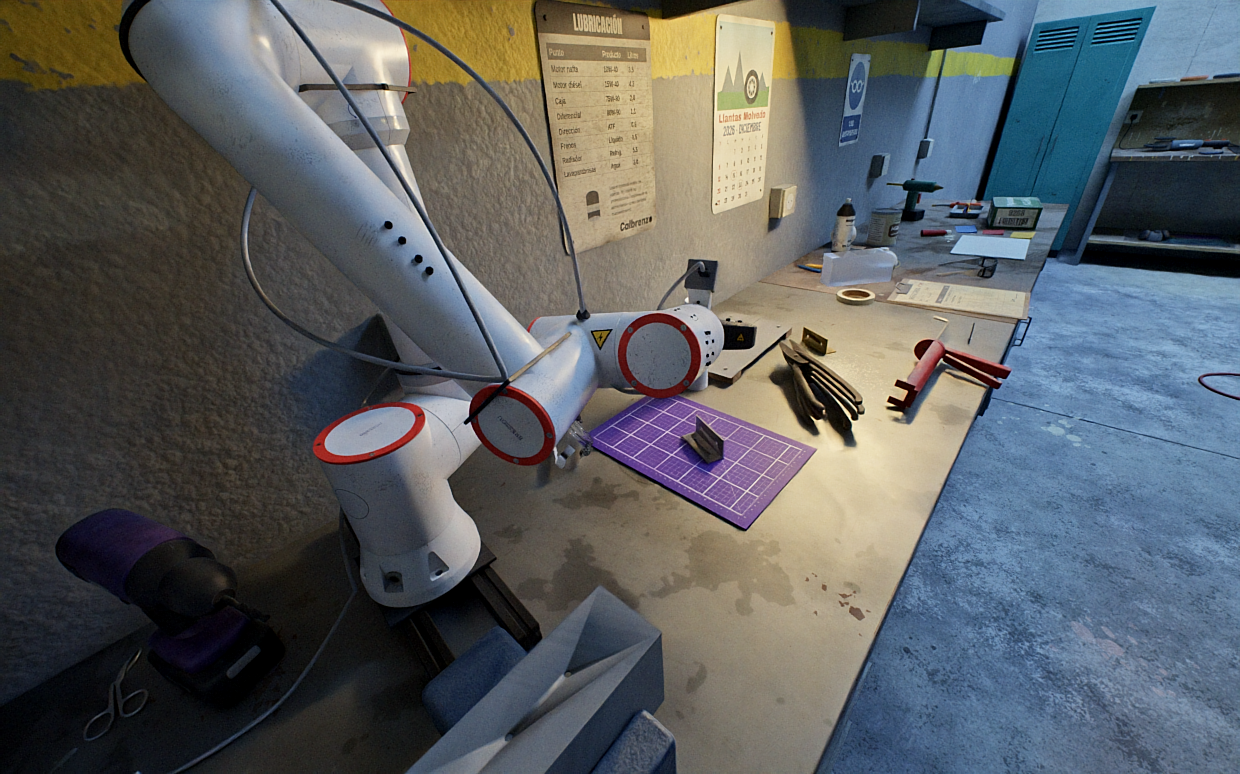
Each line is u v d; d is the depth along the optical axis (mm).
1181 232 4026
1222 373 2502
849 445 829
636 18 926
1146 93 3879
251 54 352
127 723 510
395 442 501
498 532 711
